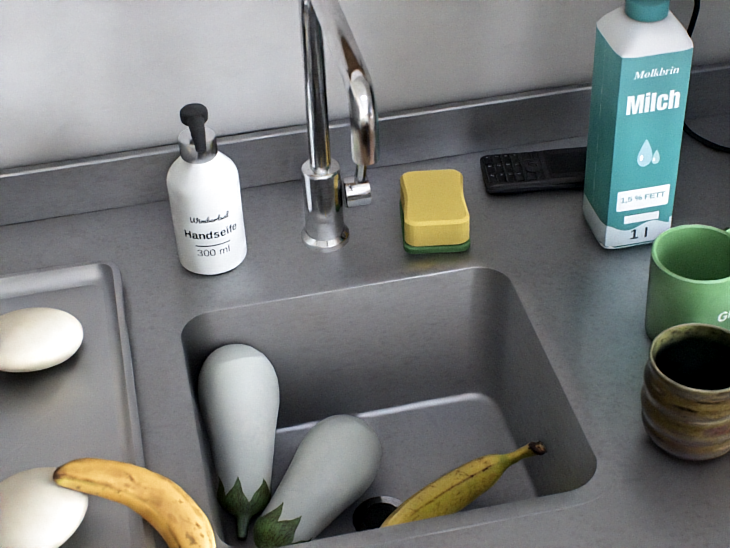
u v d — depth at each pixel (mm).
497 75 1434
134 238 1375
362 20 1361
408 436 1370
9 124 1349
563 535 1059
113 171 1388
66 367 1226
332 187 1307
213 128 1401
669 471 1106
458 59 1412
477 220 1376
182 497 1048
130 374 1194
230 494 1263
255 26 1341
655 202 1300
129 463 1127
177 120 1387
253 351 1280
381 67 1399
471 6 1378
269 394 1270
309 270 1325
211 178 1264
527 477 1319
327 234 1339
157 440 1156
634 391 1179
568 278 1300
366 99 1001
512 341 1319
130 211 1411
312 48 1217
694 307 1167
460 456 1346
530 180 1400
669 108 1236
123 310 1261
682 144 1466
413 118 1426
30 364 1187
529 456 1258
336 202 1321
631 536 1056
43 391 1203
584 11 1409
